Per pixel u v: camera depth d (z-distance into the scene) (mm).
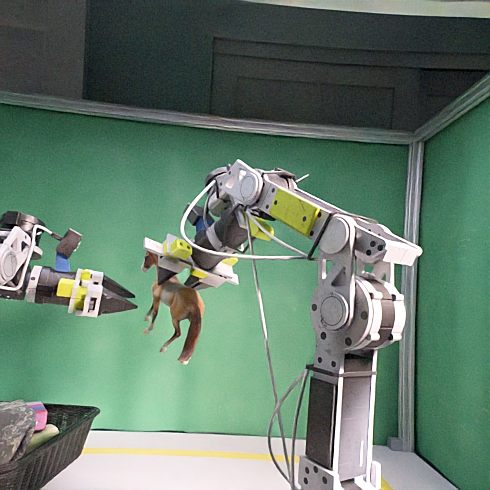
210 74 1582
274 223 1240
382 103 1631
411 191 1229
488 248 949
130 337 1195
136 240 1217
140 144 1236
